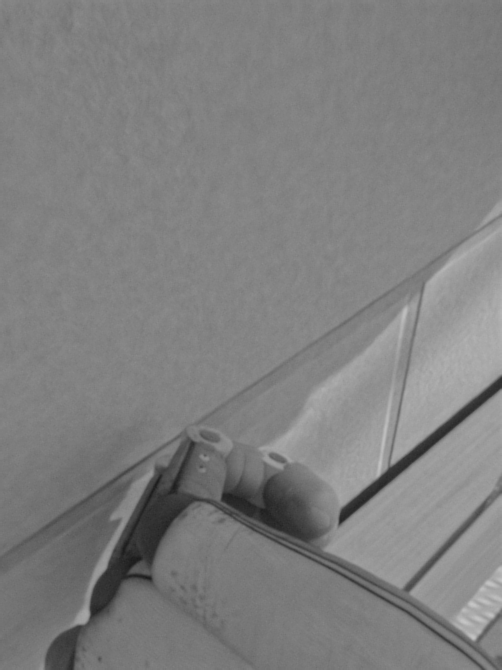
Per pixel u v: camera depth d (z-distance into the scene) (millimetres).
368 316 198
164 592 98
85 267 109
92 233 105
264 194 128
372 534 291
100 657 101
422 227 184
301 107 119
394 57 128
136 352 133
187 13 91
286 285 155
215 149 111
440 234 195
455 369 301
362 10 114
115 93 92
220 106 106
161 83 96
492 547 275
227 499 154
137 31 88
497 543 276
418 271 201
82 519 162
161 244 118
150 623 98
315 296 168
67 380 124
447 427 367
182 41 94
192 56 96
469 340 286
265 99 112
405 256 188
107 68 89
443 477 307
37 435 129
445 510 295
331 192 143
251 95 109
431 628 86
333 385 215
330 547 289
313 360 192
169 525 102
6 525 142
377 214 162
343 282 173
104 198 102
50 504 148
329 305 176
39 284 105
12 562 153
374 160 146
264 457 146
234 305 146
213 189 117
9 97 82
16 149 87
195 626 95
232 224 127
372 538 290
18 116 85
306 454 241
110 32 86
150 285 123
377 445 296
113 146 97
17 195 92
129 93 93
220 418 176
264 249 140
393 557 283
